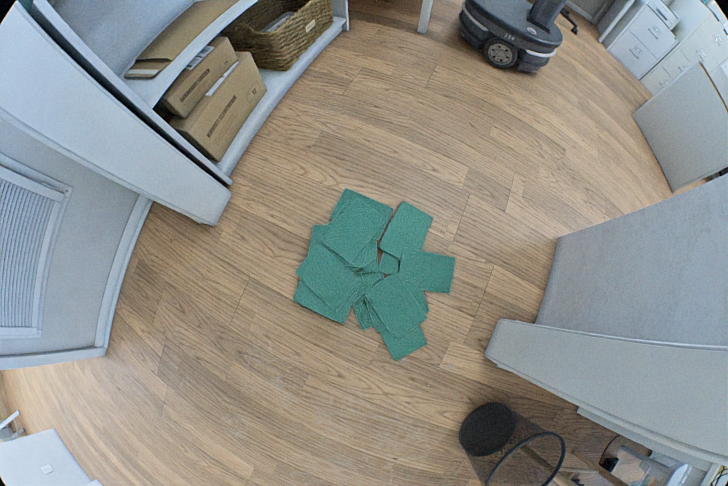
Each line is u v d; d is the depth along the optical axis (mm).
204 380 702
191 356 715
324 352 725
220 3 404
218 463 644
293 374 713
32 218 290
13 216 200
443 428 680
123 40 329
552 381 388
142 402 672
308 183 809
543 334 492
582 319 517
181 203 586
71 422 593
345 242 740
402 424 685
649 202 815
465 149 831
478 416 681
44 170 288
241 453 658
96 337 646
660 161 846
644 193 823
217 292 752
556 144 846
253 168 820
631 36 729
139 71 376
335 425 685
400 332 718
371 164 819
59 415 584
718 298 118
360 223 752
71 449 536
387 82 880
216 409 685
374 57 907
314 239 752
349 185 807
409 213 781
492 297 749
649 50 679
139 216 769
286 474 648
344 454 667
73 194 433
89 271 580
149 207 796
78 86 167
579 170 828
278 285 756
